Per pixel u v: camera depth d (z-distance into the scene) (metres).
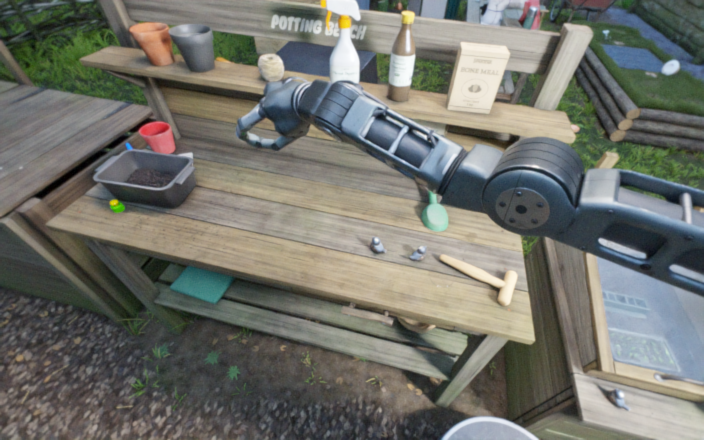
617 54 3.922
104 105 1.588
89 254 1.365
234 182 1.171
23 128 1.417
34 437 1.308
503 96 3.306
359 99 0.409
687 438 0.893
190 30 0.960
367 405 1.445
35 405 1.385
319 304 1.422
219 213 1.059
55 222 1.000
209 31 0.915
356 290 0.880
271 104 0.490
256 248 0.965
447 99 0.895
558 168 0.306
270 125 1.204
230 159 1.266
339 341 1.310
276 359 1.566
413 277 0.918
